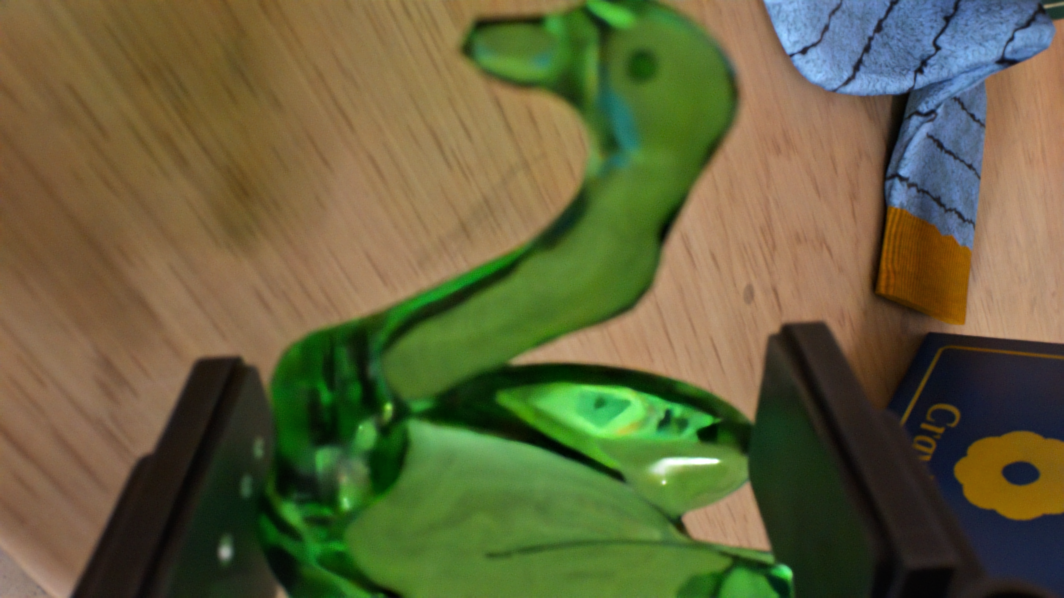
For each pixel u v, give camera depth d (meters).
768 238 0.244
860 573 0.081
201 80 0.125
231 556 0.095
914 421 0.297
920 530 0.078
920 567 0.075
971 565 0.084
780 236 0.249
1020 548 0.239
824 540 0.091
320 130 0.139
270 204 0.134
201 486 0.089
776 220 0.247
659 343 0.209
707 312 0.223
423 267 0.156
